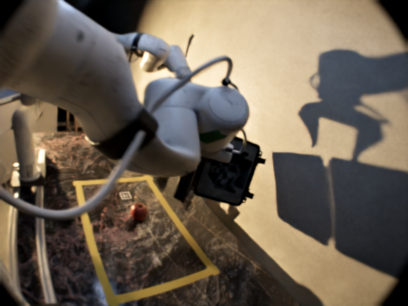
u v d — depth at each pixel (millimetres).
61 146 1064
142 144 192
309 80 647
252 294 605
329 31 543
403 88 369
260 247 854
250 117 880
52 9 57
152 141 196
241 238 944
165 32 1439
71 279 467
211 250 762
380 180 463
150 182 1044
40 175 752
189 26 1190
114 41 154
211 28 1030
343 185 571
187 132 264
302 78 669
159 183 1059
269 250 814
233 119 281
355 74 503
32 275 403
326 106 608
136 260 627
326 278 587
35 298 343
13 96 1236
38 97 130
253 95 858
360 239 503
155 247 704
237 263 729
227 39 945
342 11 476
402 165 398
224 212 1033
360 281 469
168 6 1406
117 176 164
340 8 478
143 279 569
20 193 652
